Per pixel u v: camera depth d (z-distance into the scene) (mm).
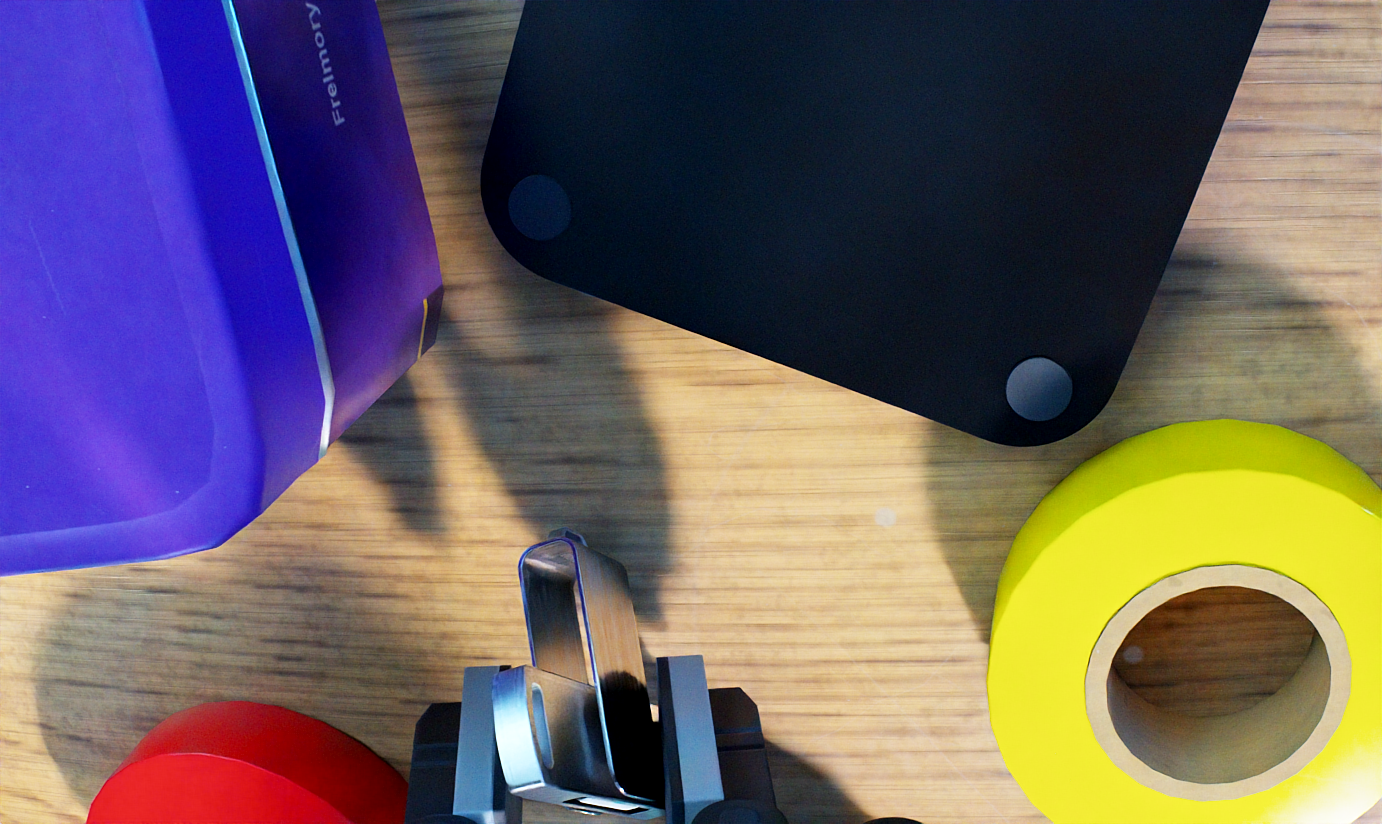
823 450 232
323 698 268
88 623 274
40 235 175
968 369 215
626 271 219
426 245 227
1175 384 217
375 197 212
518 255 222
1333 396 213
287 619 263
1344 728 212
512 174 217
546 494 244
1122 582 211
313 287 193
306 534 256
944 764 248
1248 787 218
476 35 219
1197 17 191
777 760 253
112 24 162
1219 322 212
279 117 189
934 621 238
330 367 196
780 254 214
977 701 242
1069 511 214
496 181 218
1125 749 220
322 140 199
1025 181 203
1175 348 215
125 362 179
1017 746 223
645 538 243
